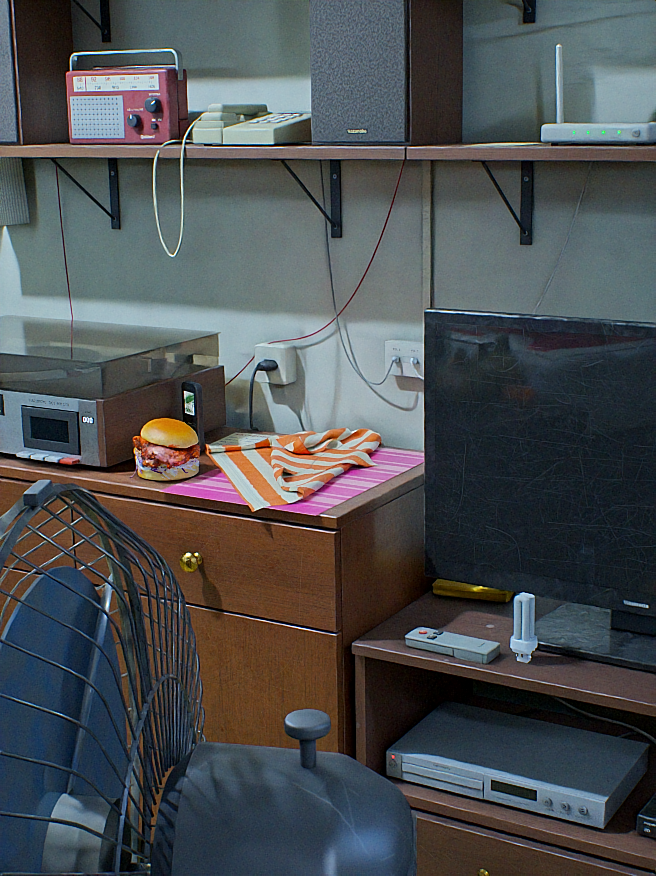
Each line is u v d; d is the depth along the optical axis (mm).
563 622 2181
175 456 2304
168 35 2645
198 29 2608
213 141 2365
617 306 2309
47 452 2442
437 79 2250
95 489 2353
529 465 2139
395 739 2285
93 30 2731
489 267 2411
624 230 2276
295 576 2172
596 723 2416
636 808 2125
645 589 2082
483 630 2197
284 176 2581
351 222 2530
